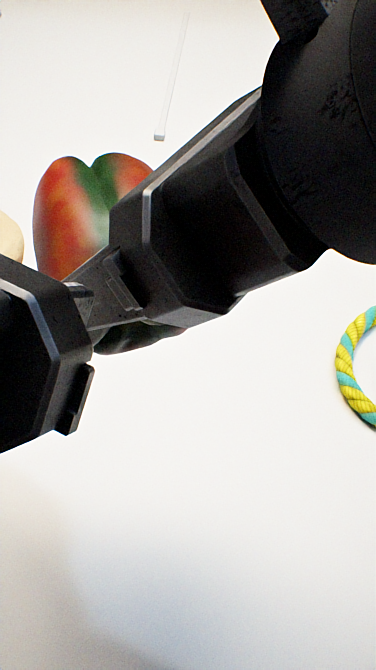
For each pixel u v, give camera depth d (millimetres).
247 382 723
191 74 973
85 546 630
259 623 601
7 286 356
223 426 696
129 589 612
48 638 589
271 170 408
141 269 432
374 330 762
